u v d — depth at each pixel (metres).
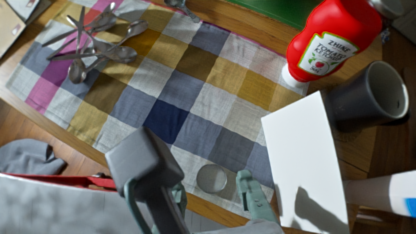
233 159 0.268
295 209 0.228
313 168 0.204
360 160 0.282
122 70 0.289
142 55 0.297
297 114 0.222
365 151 0.286
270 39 0.323
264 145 0.276
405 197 0.157
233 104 0.287
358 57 0.333
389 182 0.181
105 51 0.293
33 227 0.306
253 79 0.300
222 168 0.247
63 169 0.928
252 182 0.201
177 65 0.297
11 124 0.956
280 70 0.308
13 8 0.305
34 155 0.869
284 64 0.311
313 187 0.204
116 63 0.291
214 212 0.250
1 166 0.812
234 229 0.112
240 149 0.272
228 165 0.265
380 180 0.196
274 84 0.301
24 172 0.857
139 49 0.300
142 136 0.080
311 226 0.204
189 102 0.283
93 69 0.286
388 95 0.233
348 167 0.278
